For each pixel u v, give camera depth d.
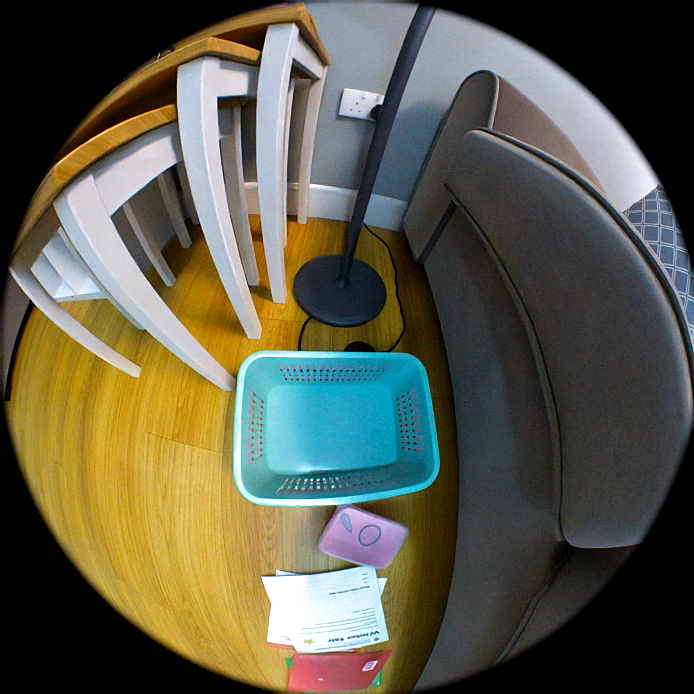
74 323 0.119
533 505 0.129
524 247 0.132
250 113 0.270
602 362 0.066
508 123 0.144
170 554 0.159
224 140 0.155
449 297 0.372
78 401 0.206
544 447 0.146
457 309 0.345
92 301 0.317
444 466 0.356
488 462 0.223
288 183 0.502
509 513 0.155
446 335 0.379
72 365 0.226
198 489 0.251
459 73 0.137
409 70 0.082
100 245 0.052
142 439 0.252
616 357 0.054
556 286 0.105
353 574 0.228
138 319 0.118
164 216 0.407
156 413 0.284
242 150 0.374
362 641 0.124
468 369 0.305
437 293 0.418
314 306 0.433
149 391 0.296
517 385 0.205
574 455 0.075
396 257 0.597
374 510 0.300
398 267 0.576
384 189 0.534
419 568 0.247
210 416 0.315
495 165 0.140
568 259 0.089
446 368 0.457
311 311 0.431
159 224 0.398
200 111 0.055
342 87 0.235
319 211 0.599
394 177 0.493
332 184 0.521
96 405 0.231
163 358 0.333
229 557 0.203
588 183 0.051
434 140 0.360
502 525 0.156
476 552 0.171
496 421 0.228
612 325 0.058
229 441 0.306
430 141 0.366
